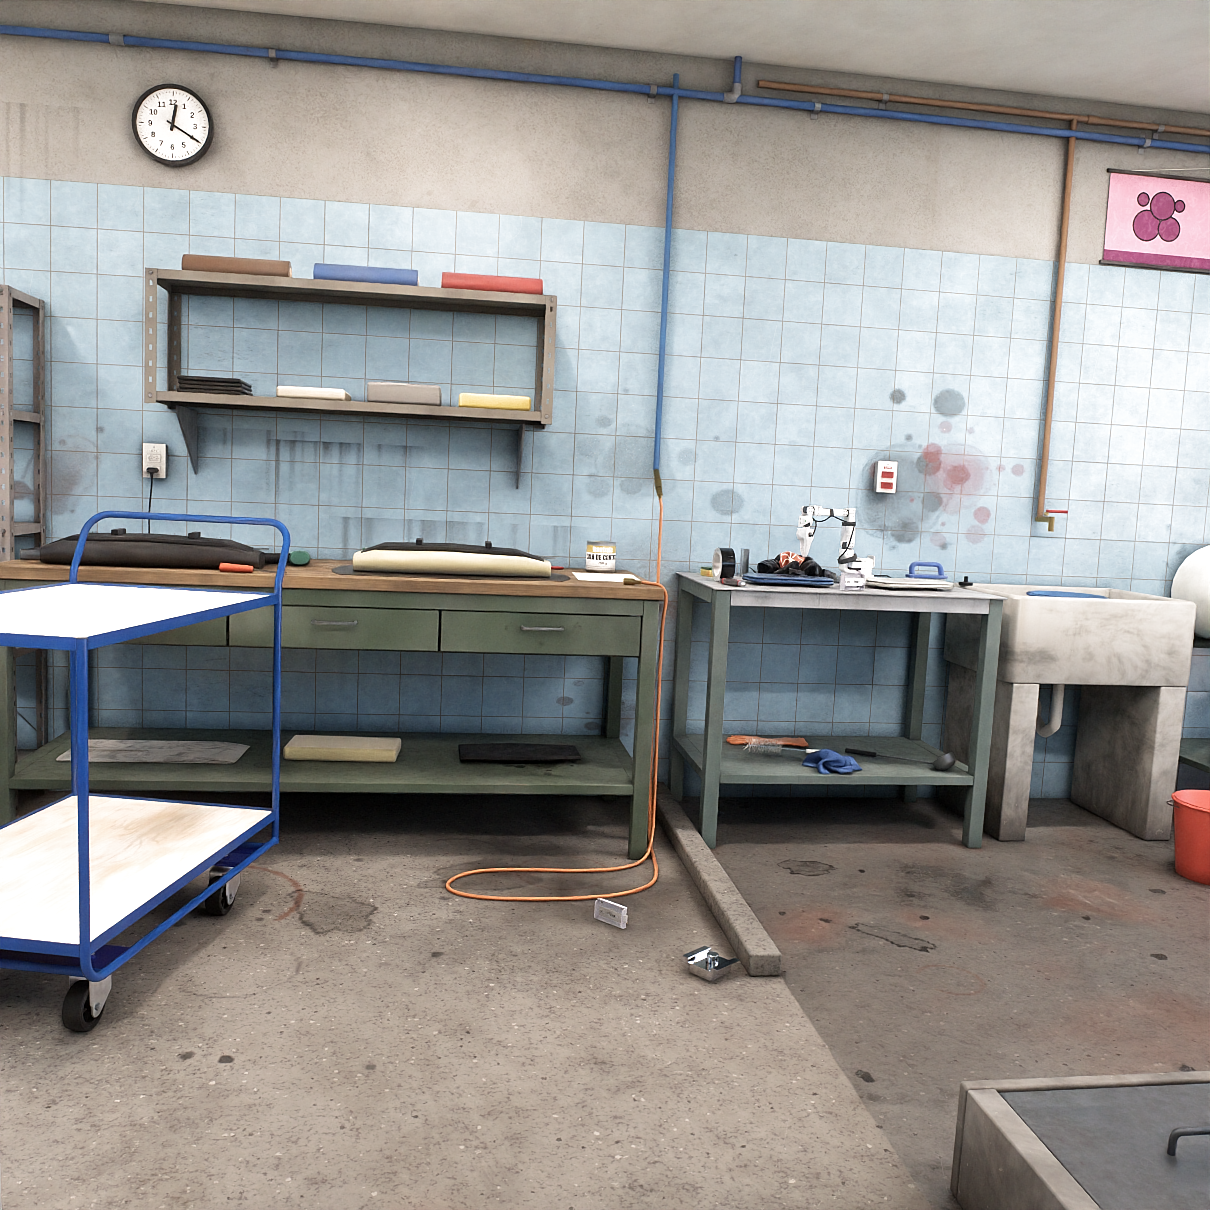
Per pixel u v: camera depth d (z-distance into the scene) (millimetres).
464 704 3921
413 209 3700
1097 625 3658
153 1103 1935
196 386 3417
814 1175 1821
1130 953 2803
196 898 2482
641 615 3265
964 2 3254
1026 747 3674
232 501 3730
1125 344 4107
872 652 4111
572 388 3843
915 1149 1907
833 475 4010
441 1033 2238
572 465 3875
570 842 3488
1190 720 4329
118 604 2530
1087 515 4167
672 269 3843
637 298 3838
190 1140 1833
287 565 3458
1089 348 4090
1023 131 3922
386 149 3665
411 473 3801
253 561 3226
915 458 4046
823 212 3892
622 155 3774
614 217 3795
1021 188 3982
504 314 3775
